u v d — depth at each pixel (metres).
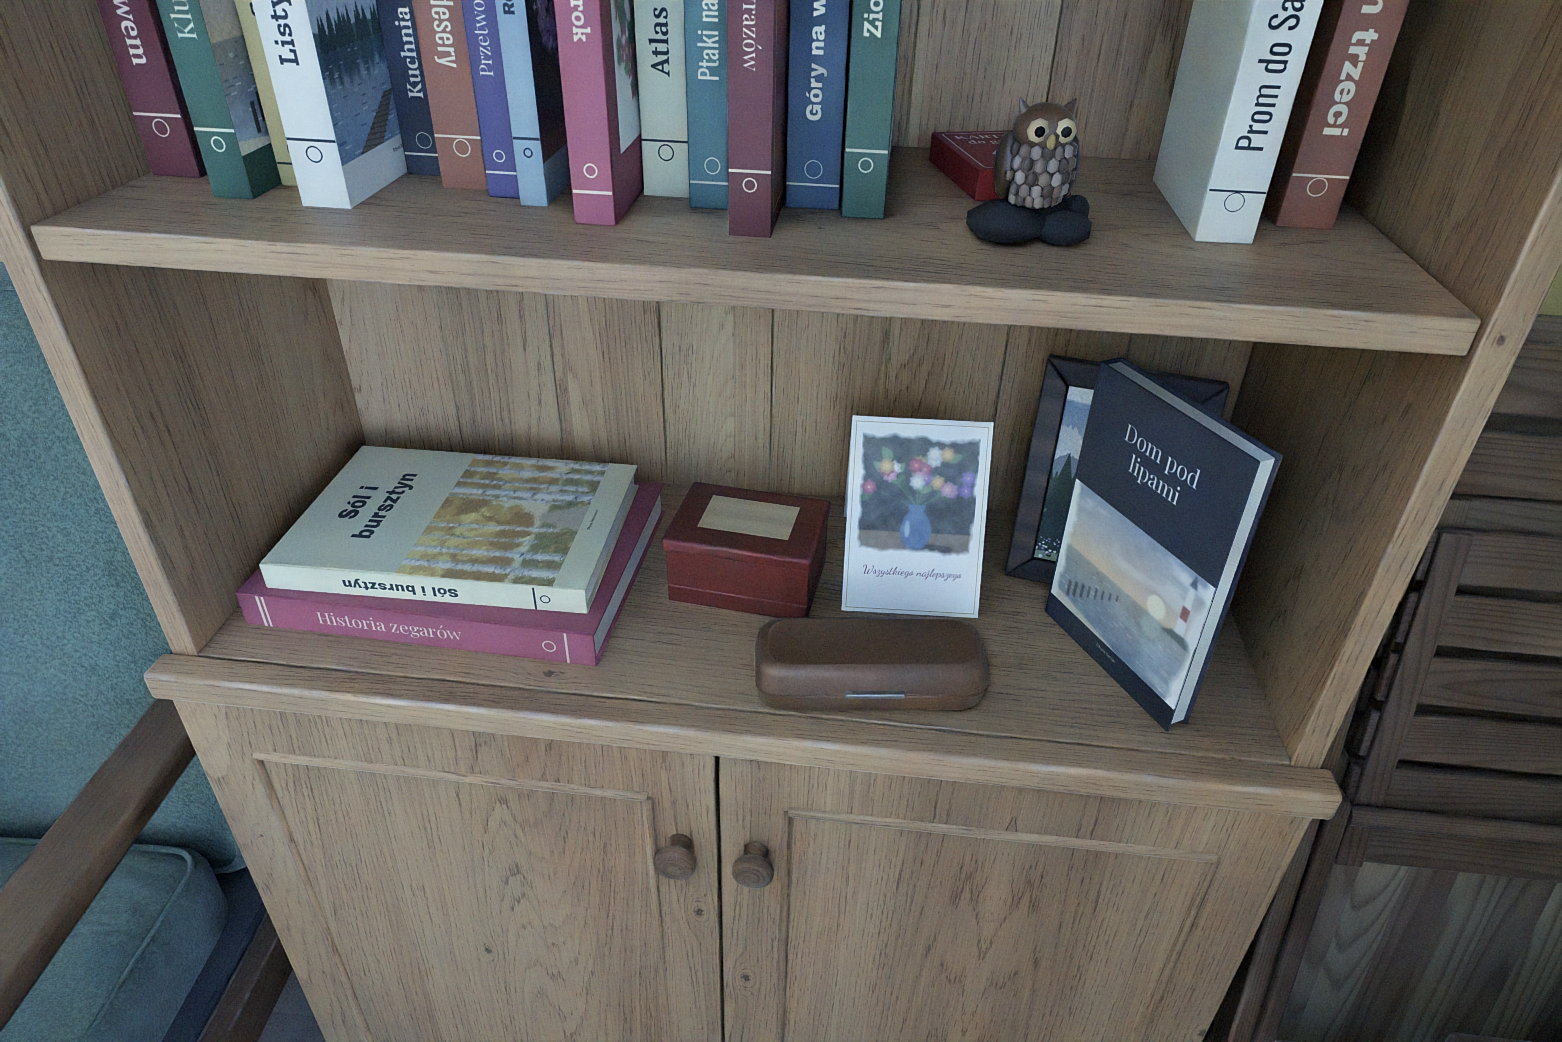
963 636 0.692
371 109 0.595
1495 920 1.017
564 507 0.790
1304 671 0.650
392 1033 0.963
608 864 0.774
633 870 0.774
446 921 0.844
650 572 0.809
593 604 0.727
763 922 0.793
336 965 0.897
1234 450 0.570
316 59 0.537
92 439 0.619
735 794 0.711
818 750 0.664
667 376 0.857
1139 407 0.634
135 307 0.631
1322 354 0.663
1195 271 0.531
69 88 0.567
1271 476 0.571
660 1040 0.914
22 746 0.961
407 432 0.920
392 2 0.584
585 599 0.711
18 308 0.788
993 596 0.794
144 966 0.865
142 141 0.614
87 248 0.550
